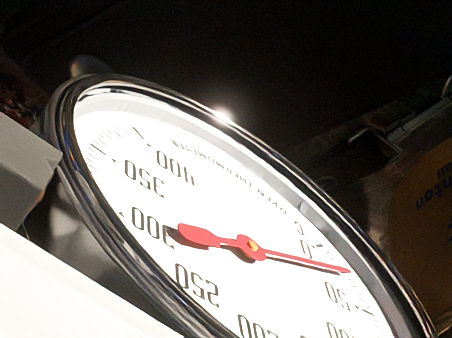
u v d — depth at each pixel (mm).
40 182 110
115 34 324
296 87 344
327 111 353
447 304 232
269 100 348
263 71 338
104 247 118
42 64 332
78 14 323
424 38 330
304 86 344
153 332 75
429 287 241
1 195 109
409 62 338
